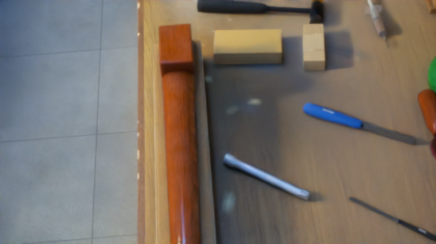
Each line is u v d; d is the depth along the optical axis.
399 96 1.581
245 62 1.663
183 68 1.546
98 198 2.655
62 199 2.661
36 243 2.555
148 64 1.682
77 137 2.834
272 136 1.534
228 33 1.688
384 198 1.426
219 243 1.386
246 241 1.385
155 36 1.737
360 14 1.743
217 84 1.632
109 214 2.611
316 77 1.628
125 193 2.662
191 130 1.456
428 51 1.657
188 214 1.334
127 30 3.183
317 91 1.603
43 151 2.801
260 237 1.389
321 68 1.636
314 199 1.434
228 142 1.531
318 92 1.601
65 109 2.925
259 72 1.647
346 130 1.533
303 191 1.431
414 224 1.387
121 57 3.085
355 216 1.405
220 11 1.762
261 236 1.390
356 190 1.441
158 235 1.344
